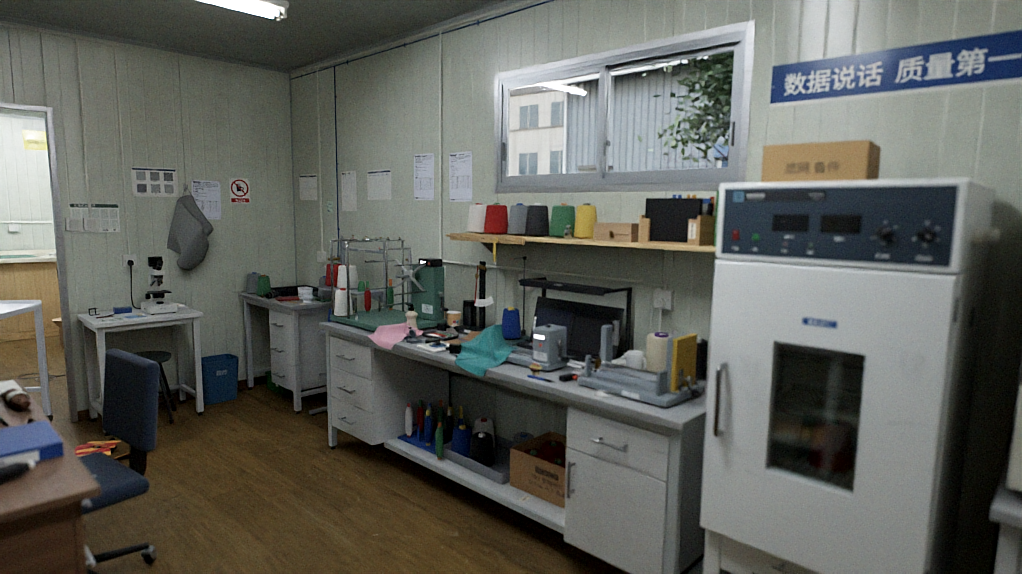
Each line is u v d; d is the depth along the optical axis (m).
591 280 2.992
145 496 3.056
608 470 2.223
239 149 4.716
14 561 1.463
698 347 2.432
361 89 4.254
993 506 1.422
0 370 5.333
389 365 3.381
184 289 4.523
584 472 2.304
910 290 1.498
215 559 2.518
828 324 1.636
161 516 2.861
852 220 1.581
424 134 3.807
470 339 3.180
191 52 4.396
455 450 3.144
